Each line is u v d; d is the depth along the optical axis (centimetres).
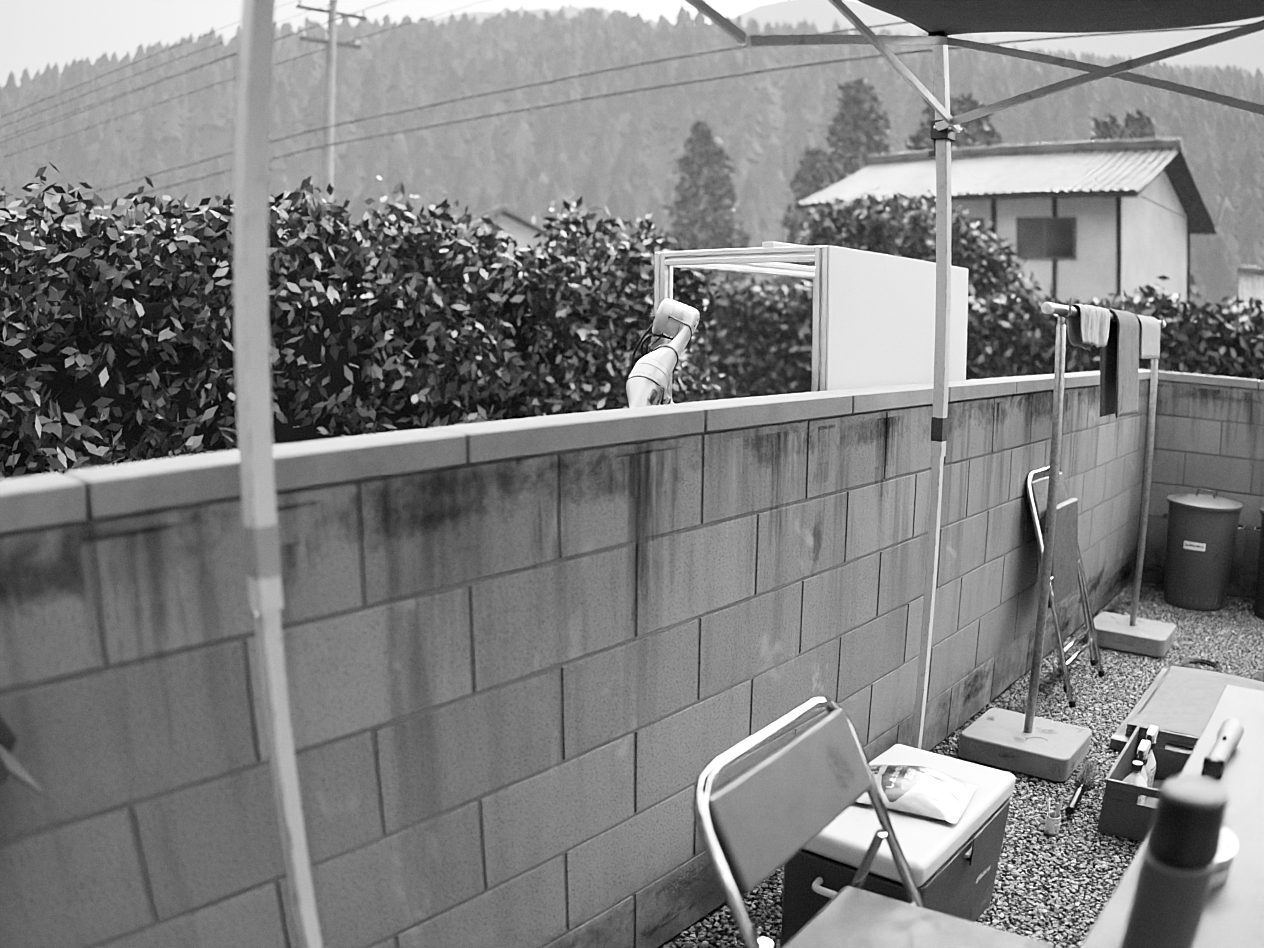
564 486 170.3
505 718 166.2
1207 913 100.3
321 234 406.8
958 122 221.0
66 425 337.7
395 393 438.8
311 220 402.1
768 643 226.3
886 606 271.2
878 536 261.8
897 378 291.0
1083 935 204.8
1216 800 77.6
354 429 429.2
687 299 605.5
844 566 249.3
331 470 134.1
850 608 254.8
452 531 152.9
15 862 103.5
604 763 187.4
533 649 169.4
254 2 95.9
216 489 121.0
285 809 113.7
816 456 232.1
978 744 300.8
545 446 164.6
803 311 1352.9
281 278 392.4
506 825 169.3
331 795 140.6
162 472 115.2
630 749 192.9
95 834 112.1
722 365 1480.7
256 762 130.8
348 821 143.4
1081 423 400.8
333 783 140.7
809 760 144.6
